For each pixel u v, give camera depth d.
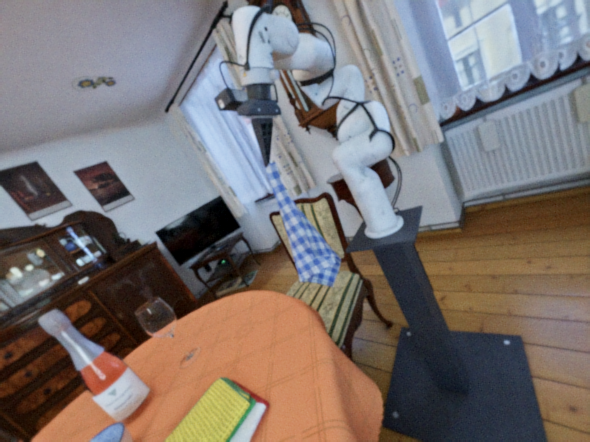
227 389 0.469
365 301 1.651
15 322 1.714
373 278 1.832
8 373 1.661
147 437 0.499
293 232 0.620
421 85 1.366
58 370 1.813
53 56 1.571
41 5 1.258
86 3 1.369
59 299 1.870
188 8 1.783
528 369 0.883
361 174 0.701
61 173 2.528
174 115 2.885
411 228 0.696
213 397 0.467
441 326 0.852
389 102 1.486
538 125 1.420
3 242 1.899
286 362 0.492
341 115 0.768
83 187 2.632
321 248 0.578
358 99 0.785
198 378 0.587
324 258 0.605
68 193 2.539
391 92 1.508
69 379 1.841
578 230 1.314
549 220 1.478
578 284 1.069
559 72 1.262
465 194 1.828
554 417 0.757
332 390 0.387
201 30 2.078
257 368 0.518
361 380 0.504
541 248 1.329
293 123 2.164
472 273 1.411
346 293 1.105
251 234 3.592
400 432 0.909
